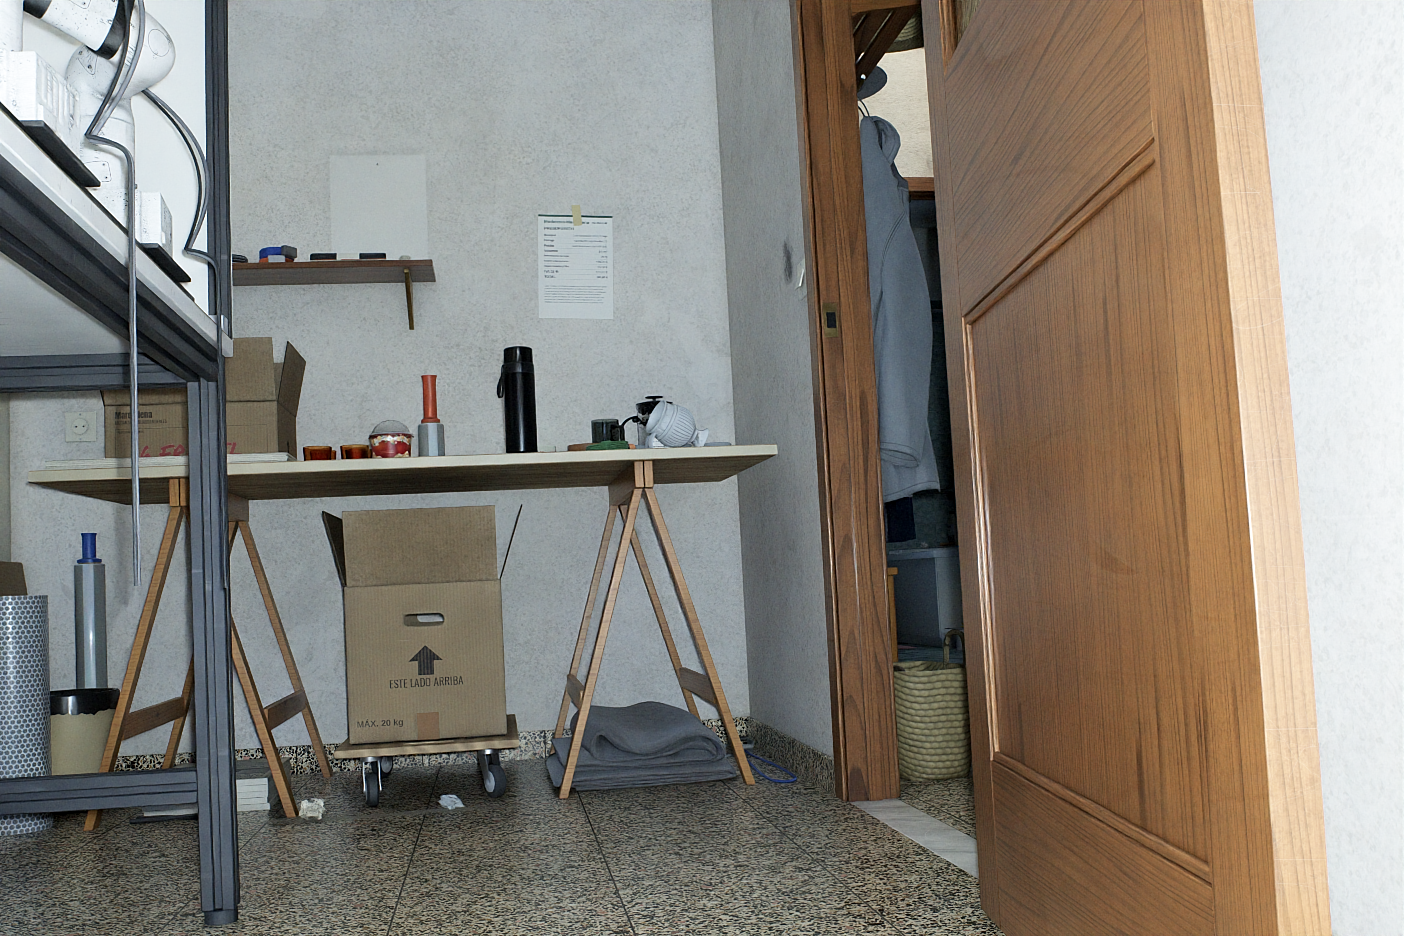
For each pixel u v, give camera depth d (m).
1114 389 1.138
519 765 3.451
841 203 2.738
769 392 3.254
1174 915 1.022
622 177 3.750
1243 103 0.877
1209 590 0.927
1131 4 1.017
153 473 2.755
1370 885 1.043
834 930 1.698
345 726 3.512
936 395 8.769
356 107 3.652
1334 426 1.071
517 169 3.706
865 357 2.729
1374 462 1.023
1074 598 1.285
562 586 3.629
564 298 3.695
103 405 3.148
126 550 3.464
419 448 3.316
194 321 1.737
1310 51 1.079
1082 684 1.272
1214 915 0.941
